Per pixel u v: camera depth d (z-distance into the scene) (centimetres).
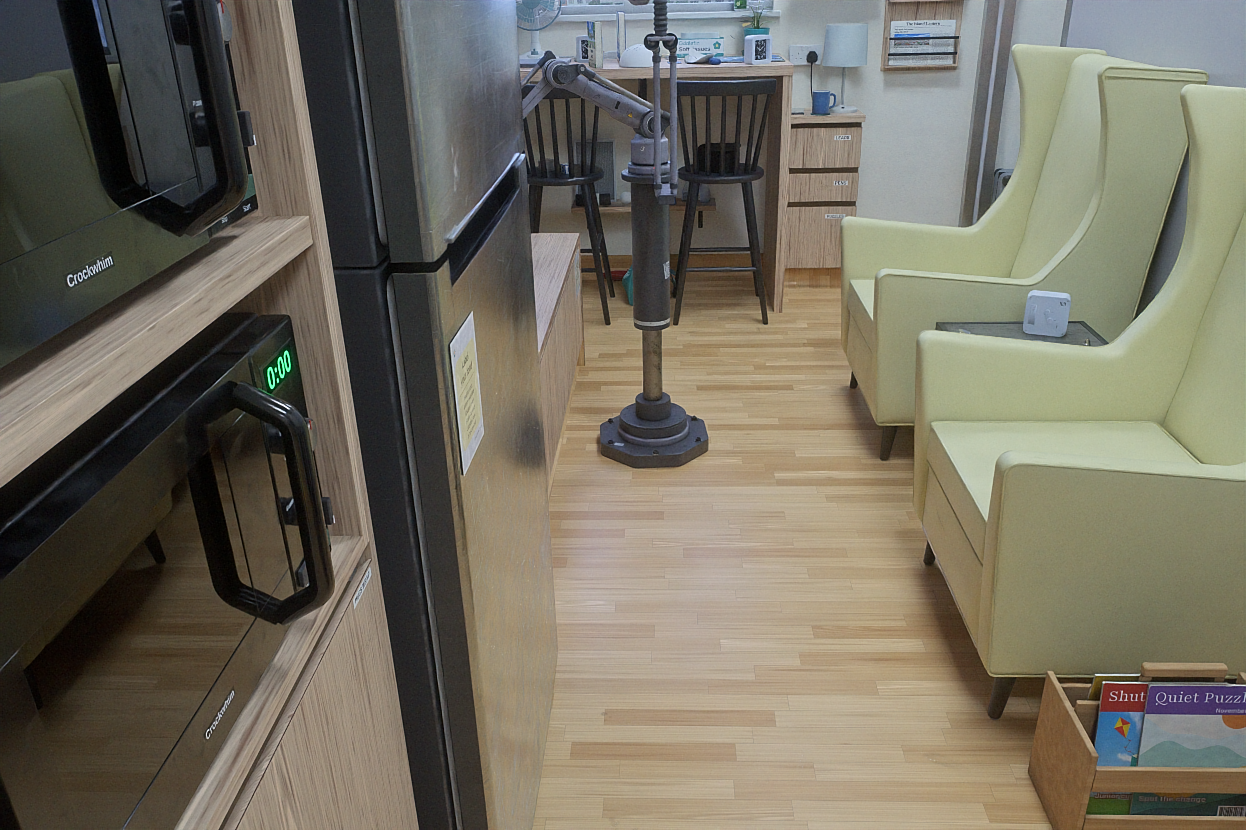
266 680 89.7
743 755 200.0
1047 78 322.7
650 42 232.2
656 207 292.0
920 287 286.3
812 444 327.4
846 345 358.9
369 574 114.4
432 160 108.4
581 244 502.2
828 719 208.9
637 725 208.6
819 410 352.0
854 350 341.4
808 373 383.7
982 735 203.5
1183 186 274.4
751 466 314.2
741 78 465.6
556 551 271.3
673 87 261.8
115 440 69.4
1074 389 236.0
